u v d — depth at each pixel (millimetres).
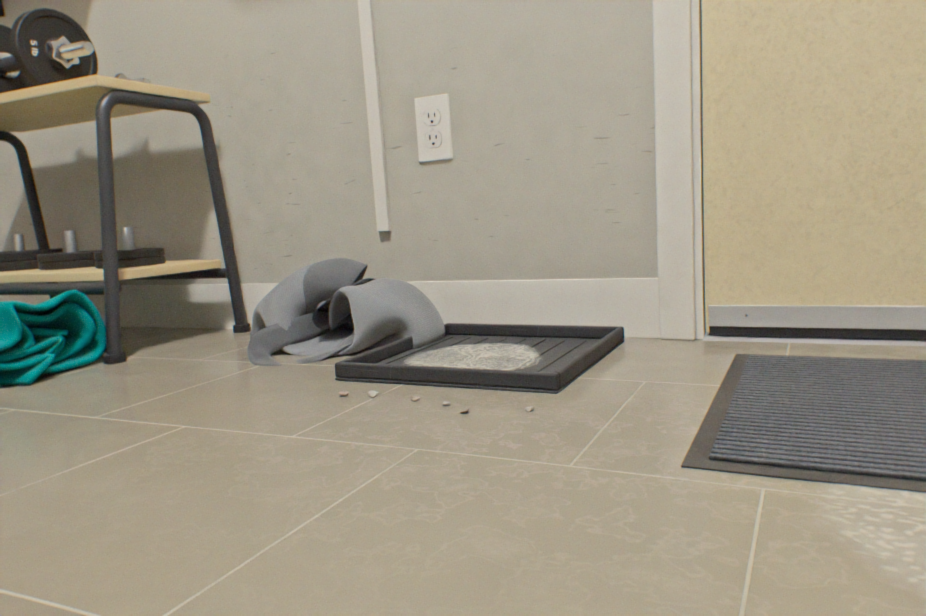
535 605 399
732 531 473
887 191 988
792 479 554
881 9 962
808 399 747
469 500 547
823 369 868
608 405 782
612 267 1169
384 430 740
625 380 888
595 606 395
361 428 753
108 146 1217
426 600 411
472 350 1103
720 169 1078
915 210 977
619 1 1107
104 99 1216
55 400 980
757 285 1078
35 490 635
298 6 1368
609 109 1136
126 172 1636
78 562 490
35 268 1505
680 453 622
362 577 442
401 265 1350
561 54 1158
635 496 537
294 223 1448
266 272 1499
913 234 982
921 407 696
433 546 476
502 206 1240
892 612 375
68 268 1426
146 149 1598
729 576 418
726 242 1089
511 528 495
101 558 494
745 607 386
